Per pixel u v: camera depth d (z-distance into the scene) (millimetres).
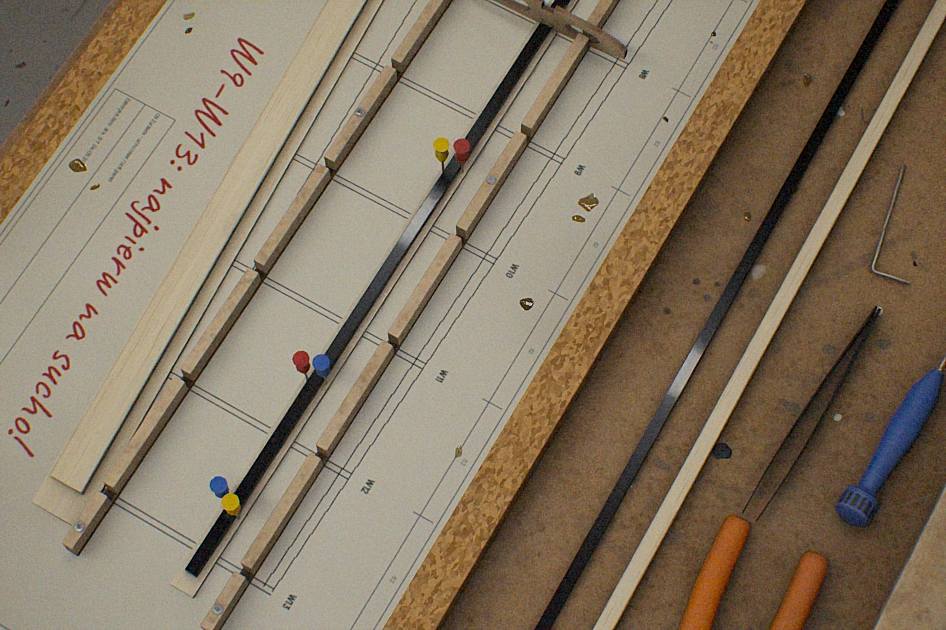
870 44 879
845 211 849
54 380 804
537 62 859
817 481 799
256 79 861
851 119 868
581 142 845
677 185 836
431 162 842
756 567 784
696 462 795
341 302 816
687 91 854
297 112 845
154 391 798
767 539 789
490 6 874
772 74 878
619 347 825
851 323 827
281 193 837
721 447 805
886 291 833
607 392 816
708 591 767
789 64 879
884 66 879
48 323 814
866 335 815
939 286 834
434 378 801
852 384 816
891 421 798
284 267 823
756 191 854
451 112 852
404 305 801
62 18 1896
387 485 782
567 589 778
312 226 830
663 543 789
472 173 840
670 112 850
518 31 868
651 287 836
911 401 799
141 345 804
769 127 867
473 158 840
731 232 846
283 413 793
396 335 795
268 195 834
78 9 1900
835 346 823
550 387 799
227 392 800
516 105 853
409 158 843
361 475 784
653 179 837
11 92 1863
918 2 892
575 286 817
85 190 840
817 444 805
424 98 855
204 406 798
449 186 833
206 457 789
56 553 773
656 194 834
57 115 855
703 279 837
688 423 810
